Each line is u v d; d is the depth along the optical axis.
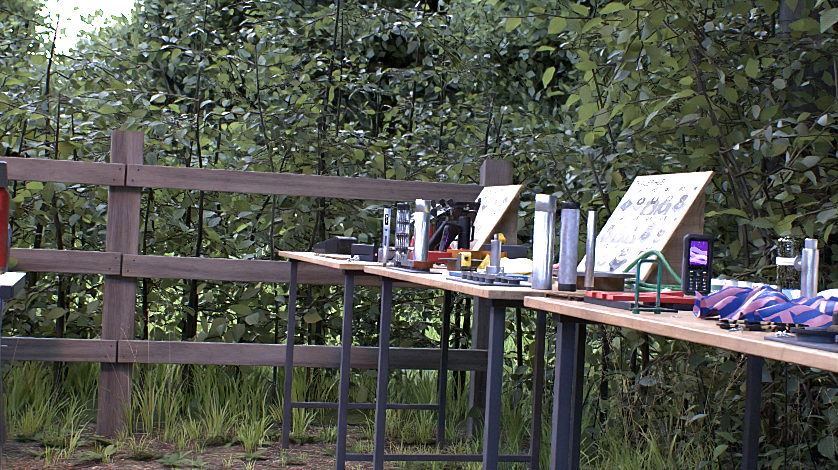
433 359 5.410
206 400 5.775
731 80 4.510
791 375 3.787
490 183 5.498
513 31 15.457
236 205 6.180
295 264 5.028
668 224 3.099
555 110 14.756
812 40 5.155
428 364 5.405
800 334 1.489
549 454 4.796
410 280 3.163
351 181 5.314
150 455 4.713
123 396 5.108
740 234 4.719
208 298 5.432
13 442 4.869
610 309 2.037
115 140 5.119
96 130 6.289
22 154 6.496
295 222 6.077
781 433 4.050
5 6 20.348
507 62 15.667
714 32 5.410
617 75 4.861
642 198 3.355
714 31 4.892
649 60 5.043
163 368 7.119
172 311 6.348
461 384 6.331
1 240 3.366
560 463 2.250
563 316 2.239
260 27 6.624
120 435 5.034
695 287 2.731
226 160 18.472
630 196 3.441
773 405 4.143
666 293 2.309
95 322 5.768
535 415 4.093
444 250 4.154
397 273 3.300
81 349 5.063
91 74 5.797
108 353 5.089
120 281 5.132
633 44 4.842
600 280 2.776
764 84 4.531
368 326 6.131
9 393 5.516
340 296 5.827
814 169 5.164
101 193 5.476
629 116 4.964
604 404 4.787
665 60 4.895
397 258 3.648
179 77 19.928
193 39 20.336
